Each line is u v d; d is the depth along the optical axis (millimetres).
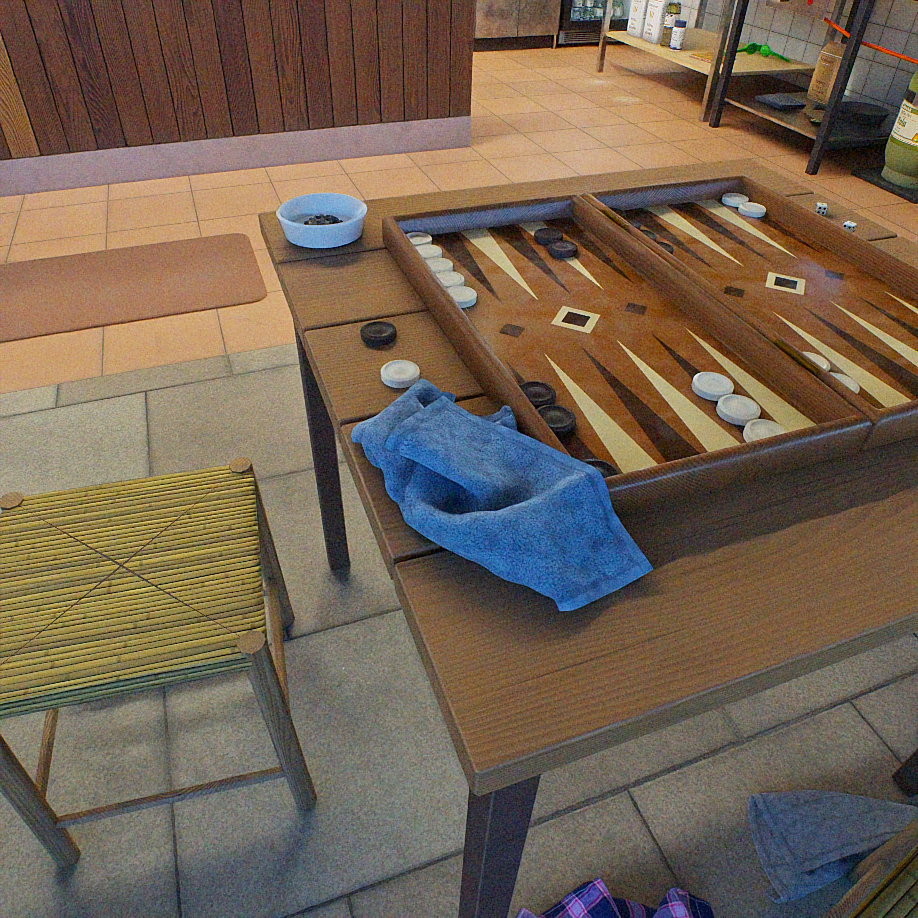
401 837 920
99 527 844
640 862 901
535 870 892
